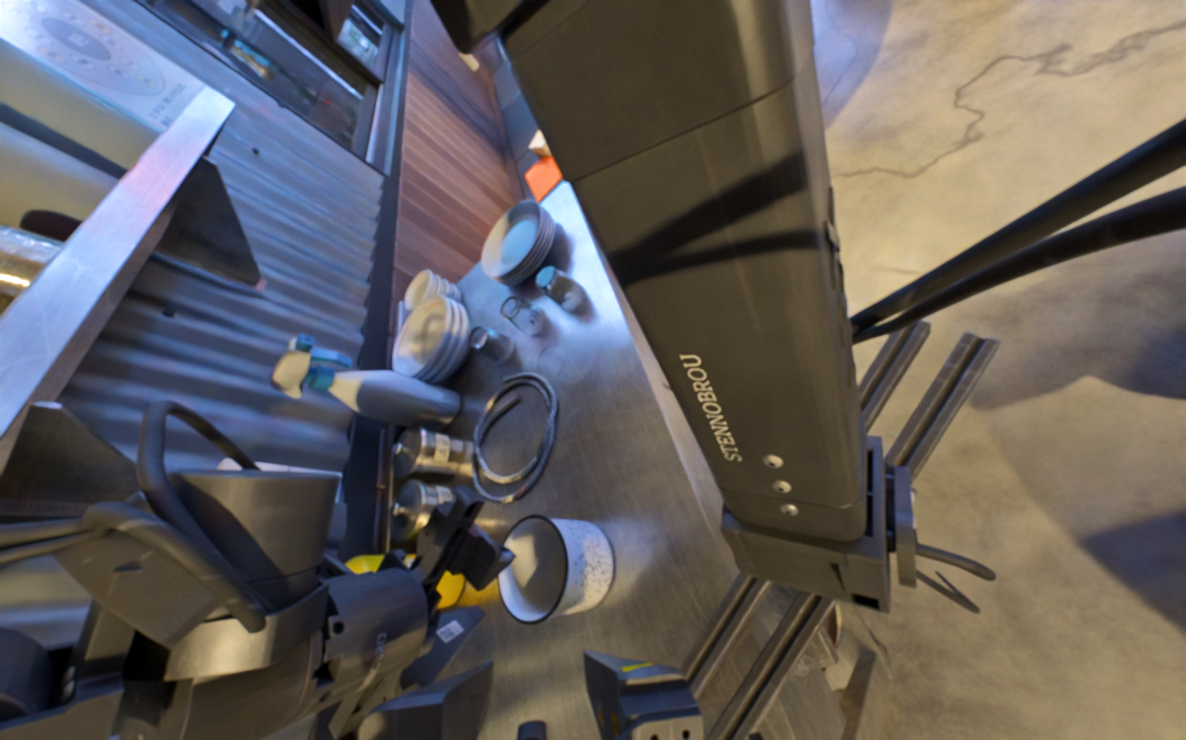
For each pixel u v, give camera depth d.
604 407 0.467
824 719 0.341
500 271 0.650
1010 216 0.986
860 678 0.625
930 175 1.132
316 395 0.594
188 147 0.421
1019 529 0.799
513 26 0.073
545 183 1.600
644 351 0.490
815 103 0.086
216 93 0.492
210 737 0.141
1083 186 0.077
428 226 1.098
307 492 0.172
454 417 0.651
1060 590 0.742
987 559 0.811
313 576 0.177
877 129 1.277
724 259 0.088
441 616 0.299
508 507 0.507
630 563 0.381
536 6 0.069
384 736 0.141
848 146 1.318
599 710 0.182
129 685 0.155
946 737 0.764
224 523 0.151
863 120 1.317
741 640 0.305
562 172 0.091
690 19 0.061
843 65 1.440
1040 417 0.835
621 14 0.065
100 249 0.312
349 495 0.551
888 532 0.173
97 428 0.401
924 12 1.318
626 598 0.371
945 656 0.801
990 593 0.793
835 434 0.113
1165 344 0.768
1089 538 0.743
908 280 1.074
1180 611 0.660
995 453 0.858
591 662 0.198
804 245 0.080
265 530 0.158
